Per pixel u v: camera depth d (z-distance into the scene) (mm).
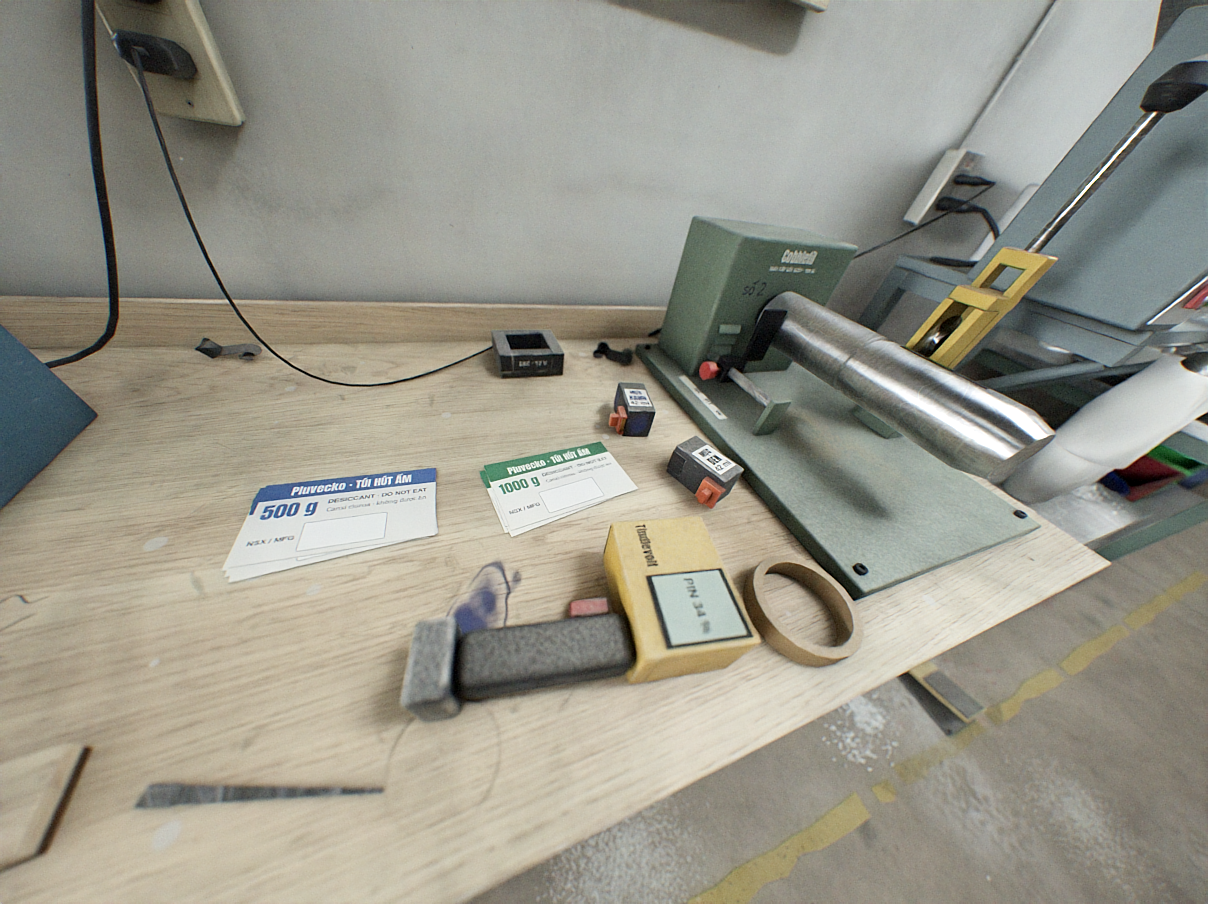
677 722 235
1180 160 368
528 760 211
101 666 216
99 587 247
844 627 290
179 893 160
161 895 159
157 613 240
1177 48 362
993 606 340
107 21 294
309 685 223
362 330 528
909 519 385
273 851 173
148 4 292
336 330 517
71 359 348
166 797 178
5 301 391
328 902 164
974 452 311
